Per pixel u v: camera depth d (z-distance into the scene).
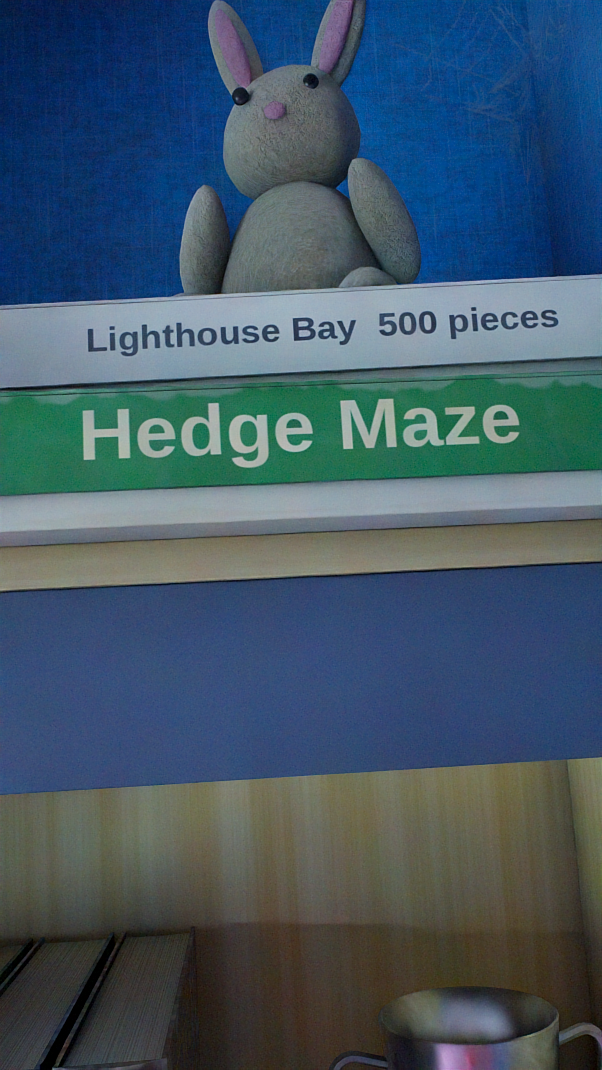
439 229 0.736
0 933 0.617
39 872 0.624
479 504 0.378
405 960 0.628
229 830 0.634
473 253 0.734
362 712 0.398
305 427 0.375
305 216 0.516
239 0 0.757
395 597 0.406
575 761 0.637
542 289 0.411
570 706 0.403
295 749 0.394
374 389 0.379
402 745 0.397
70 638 0.396
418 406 0.379
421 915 0.633
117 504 0.370
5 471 0.366
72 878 0.624
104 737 0.391
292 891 0.631
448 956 0.630
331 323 0.409
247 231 0.530
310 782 0.642
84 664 0.395
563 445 0.380
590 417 0.382
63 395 0.372
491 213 0.740
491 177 0.745
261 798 0.639
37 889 0.622
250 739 0.394
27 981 0.524
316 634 0.402
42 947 0.597
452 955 0.630
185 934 0.609
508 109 0.755
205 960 0.621
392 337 0.408
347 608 0.404
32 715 0.390
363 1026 0.620
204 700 0.395
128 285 0.715
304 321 0.409
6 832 0.627
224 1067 0.612
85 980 0.508
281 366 0.406
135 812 0.633
